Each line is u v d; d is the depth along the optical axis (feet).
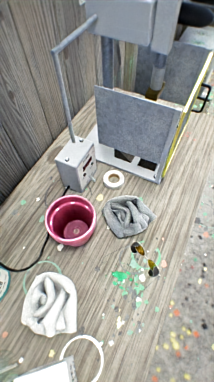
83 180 2.378
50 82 2.528
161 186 2.566
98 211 2.394
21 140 2.448
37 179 2.610
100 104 1.994
